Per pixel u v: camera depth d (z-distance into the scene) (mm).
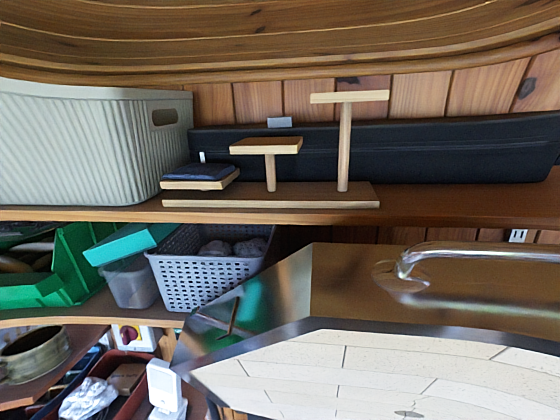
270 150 416
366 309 261
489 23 447
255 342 329
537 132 476
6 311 621
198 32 391
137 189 473
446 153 501
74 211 467
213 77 638
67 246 578
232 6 305
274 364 393
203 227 747
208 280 530
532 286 264
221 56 541
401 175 526
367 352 321
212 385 533
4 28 477
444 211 406
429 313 254
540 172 498
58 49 528
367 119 637
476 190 486
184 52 501
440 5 344
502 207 412
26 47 557
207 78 641
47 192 480
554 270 273
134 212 453
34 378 754
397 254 296
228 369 436
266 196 462
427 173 519
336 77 613
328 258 300
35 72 690
